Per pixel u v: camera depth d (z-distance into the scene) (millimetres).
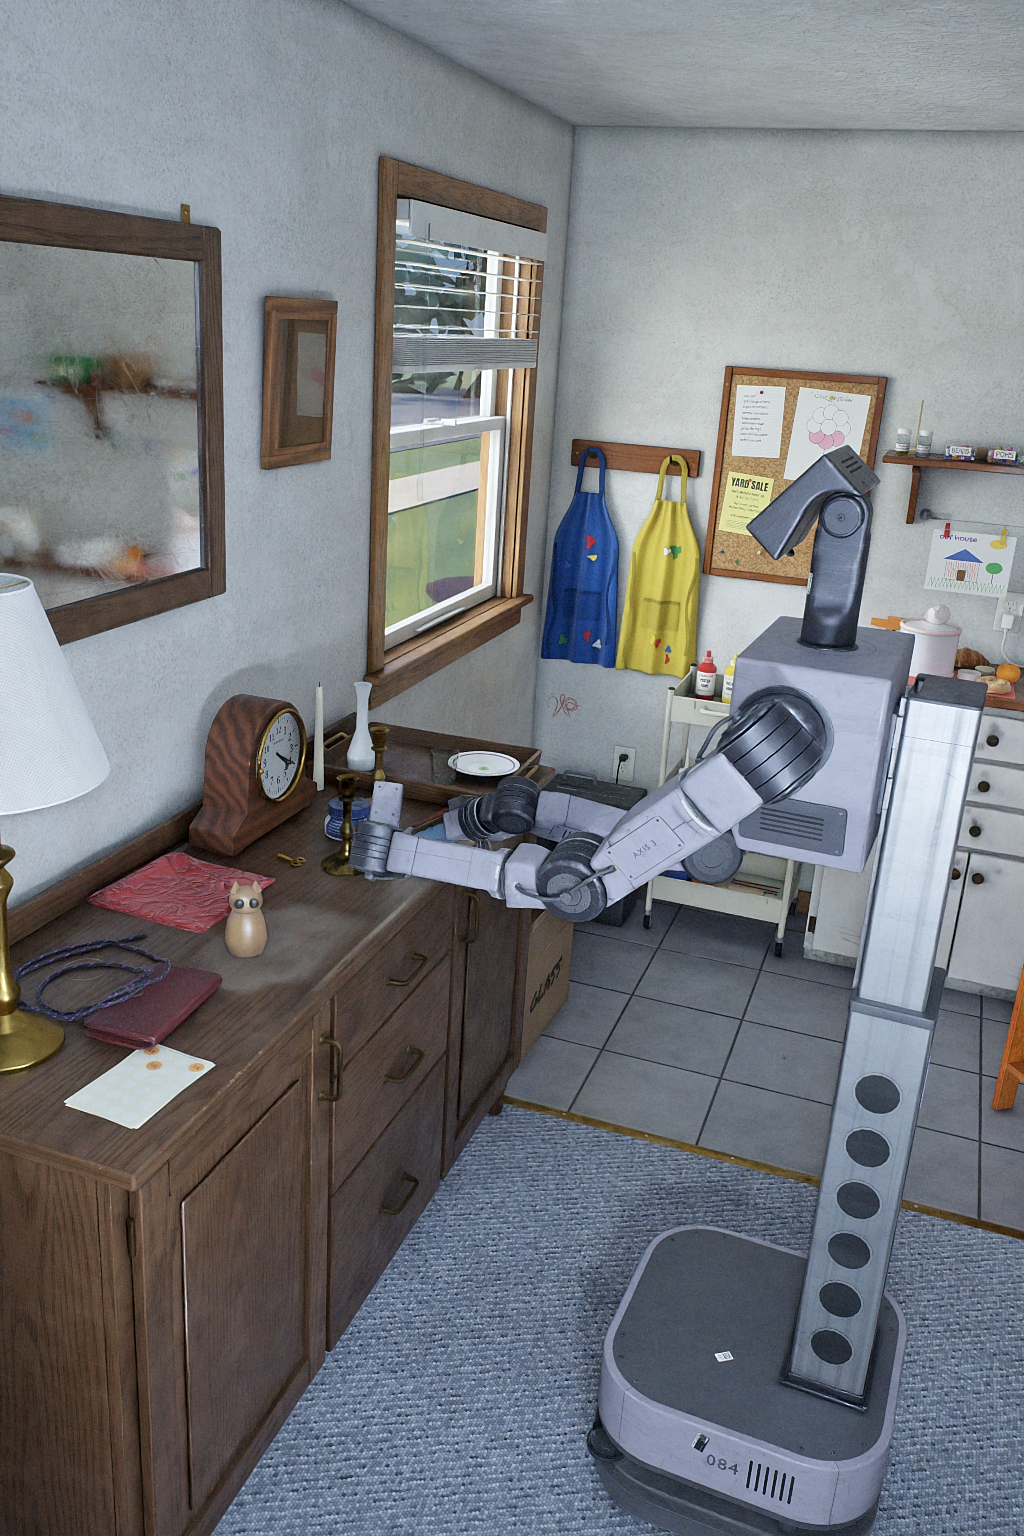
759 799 1482
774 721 1462
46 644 1413
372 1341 2291
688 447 3799
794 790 1473
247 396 2249
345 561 2720
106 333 1841
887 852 1648
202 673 2260
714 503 3803
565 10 2291
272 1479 2011
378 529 2812
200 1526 1721
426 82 2706
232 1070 1572
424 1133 2345
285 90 2201
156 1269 1491
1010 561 3516
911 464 3396
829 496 1595
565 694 4169
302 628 2587
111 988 1740
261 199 2187
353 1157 2028
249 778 2169
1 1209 1477
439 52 2729
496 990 2645
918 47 2409
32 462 1740
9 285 1645
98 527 1897
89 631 1899
